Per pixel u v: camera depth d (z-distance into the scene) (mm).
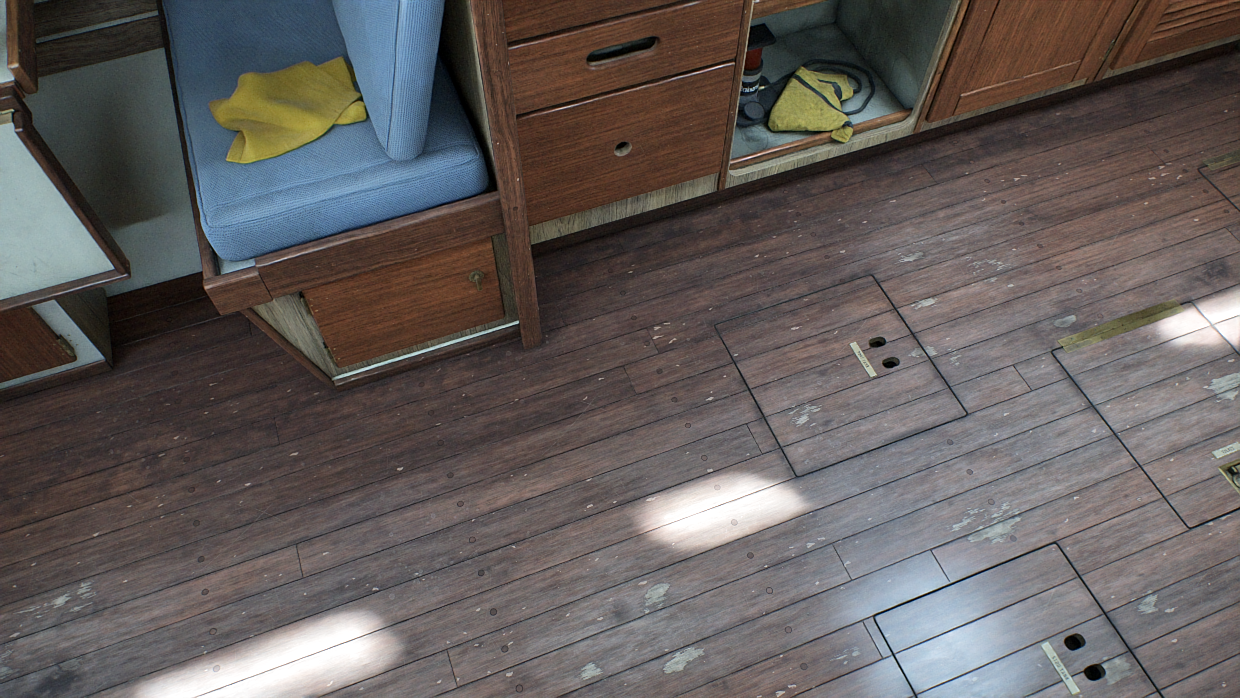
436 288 1658
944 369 1833
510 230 1548
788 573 1598
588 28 1479
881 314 1909
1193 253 2000
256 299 1488
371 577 1593
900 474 1704
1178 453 1729
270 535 1636
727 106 1741
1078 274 1967
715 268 1976
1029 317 1904
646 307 1918
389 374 1812
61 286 1468
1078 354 1853
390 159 1472
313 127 1497
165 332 1882
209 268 1453
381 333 1703
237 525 1647
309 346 1683
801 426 1761
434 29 1269
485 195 1512
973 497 1678
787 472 1706
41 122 1871
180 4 1689
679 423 1764
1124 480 1697
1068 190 2104
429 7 1232
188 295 1934
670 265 1982
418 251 1538
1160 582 1589
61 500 1673
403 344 1755
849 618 1554
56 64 1855
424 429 1756
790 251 2002
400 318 1688
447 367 1834
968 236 2027
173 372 1827
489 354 1852
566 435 1749
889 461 1719
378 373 1796
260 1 1687
